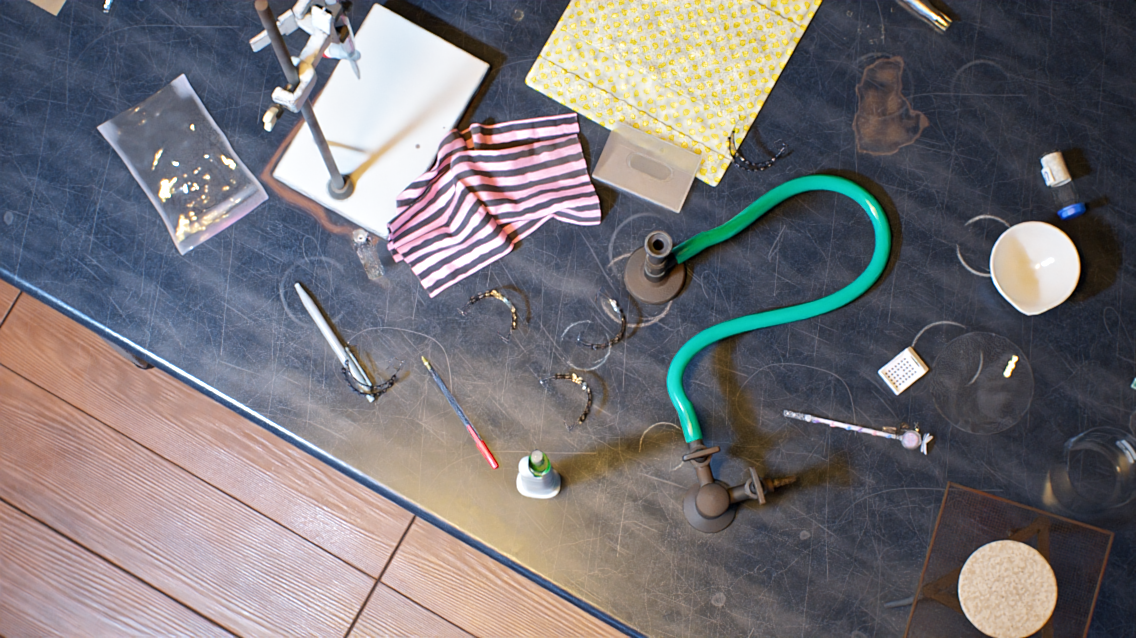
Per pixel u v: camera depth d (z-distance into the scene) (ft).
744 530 7.522
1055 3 7.813
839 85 7.772
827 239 7.683
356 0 7.838
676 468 7.559
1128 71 7.771
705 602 7.484
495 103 7.773
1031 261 7.654
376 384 7.615
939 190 7.708
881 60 7.785
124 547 10.193
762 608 7.479
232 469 10.247
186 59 7.808
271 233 7.704
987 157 7.725
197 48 7.815
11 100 7.790
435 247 7.636
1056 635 7.456
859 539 7.514
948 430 7.572
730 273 7.667
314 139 7.006
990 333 7.625
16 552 10.194
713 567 7.503
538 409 7.596
